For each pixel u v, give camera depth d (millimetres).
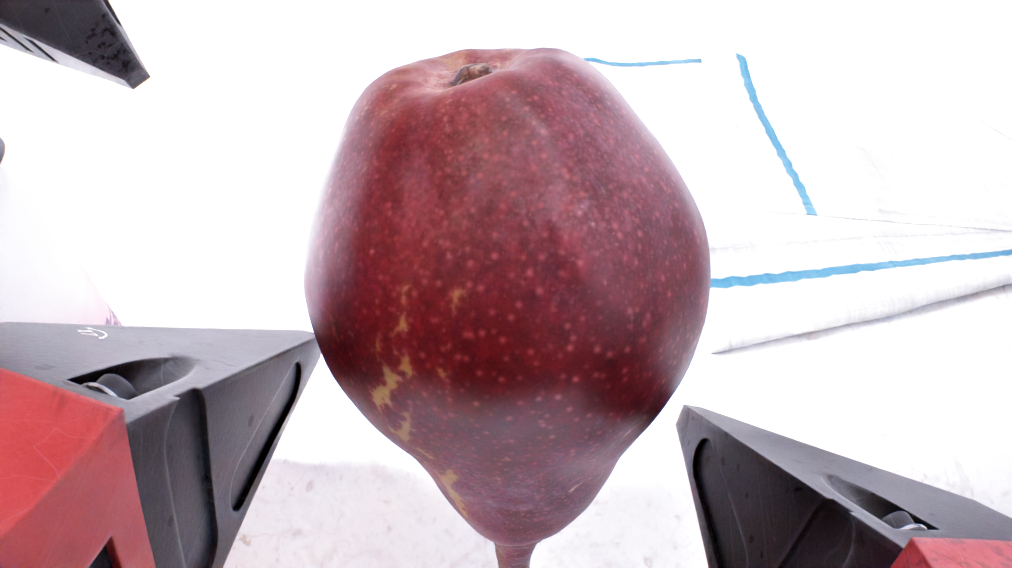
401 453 235
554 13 542
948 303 288
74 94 483
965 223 332
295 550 206
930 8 433
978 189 358
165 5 591
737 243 315
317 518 215
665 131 393
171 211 344
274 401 84
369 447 237
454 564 205
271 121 412
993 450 224
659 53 480
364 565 203
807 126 404
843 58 504
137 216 342
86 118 443
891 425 238
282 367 83
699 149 379
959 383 251
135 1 563
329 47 498
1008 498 207
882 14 479
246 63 487
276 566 201
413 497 223
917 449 228
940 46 443
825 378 257
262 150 386
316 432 241
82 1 76
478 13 542
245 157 381
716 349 263
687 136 389
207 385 57
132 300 292
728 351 269
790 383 256
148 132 414
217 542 64
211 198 351
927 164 376
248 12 583
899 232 325
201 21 580
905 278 289
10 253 101
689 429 104
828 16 533
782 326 267
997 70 408
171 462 51
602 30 514
